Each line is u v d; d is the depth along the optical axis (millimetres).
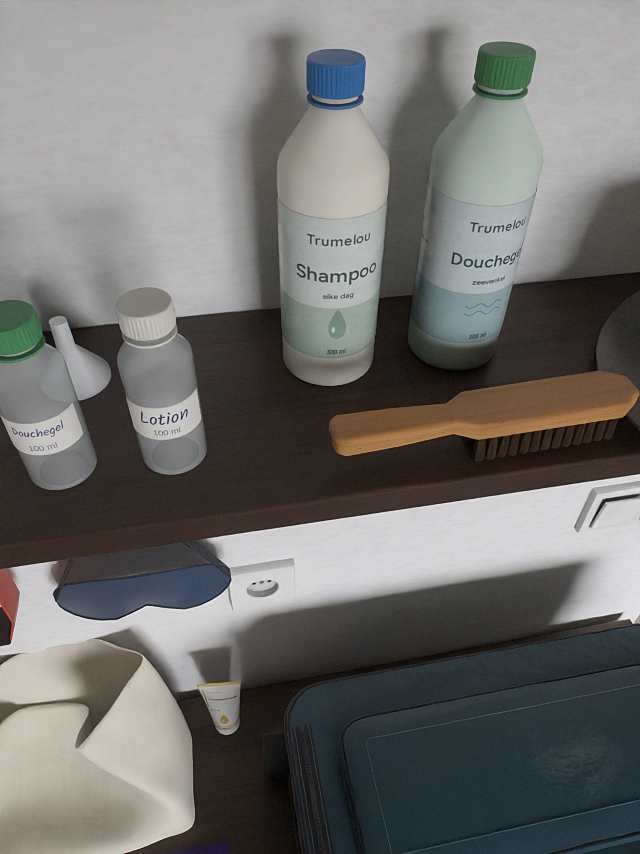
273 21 390
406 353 491
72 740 856
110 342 496
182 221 466
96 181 435
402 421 390
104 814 815
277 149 443
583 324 520
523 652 799
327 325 422
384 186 375
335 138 352
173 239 474
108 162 428
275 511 389
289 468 408
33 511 382
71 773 845
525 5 410
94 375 452
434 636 1011
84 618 793
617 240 550
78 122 408
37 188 431
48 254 464
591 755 697
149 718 791
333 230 375
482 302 432
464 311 436
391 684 768
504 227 395
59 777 842
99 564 724
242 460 412
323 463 411
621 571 978
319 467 409
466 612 975
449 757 695
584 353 493
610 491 803
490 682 771
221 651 915
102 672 848
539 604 1003
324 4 389
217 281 505
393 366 480
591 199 517
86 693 862
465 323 443
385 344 498
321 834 657
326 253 385
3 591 650
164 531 382
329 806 677
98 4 367
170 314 337
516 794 670
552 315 528
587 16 421
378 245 399
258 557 773
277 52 402
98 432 428
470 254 407
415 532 800
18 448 369
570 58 438
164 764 796
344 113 350
